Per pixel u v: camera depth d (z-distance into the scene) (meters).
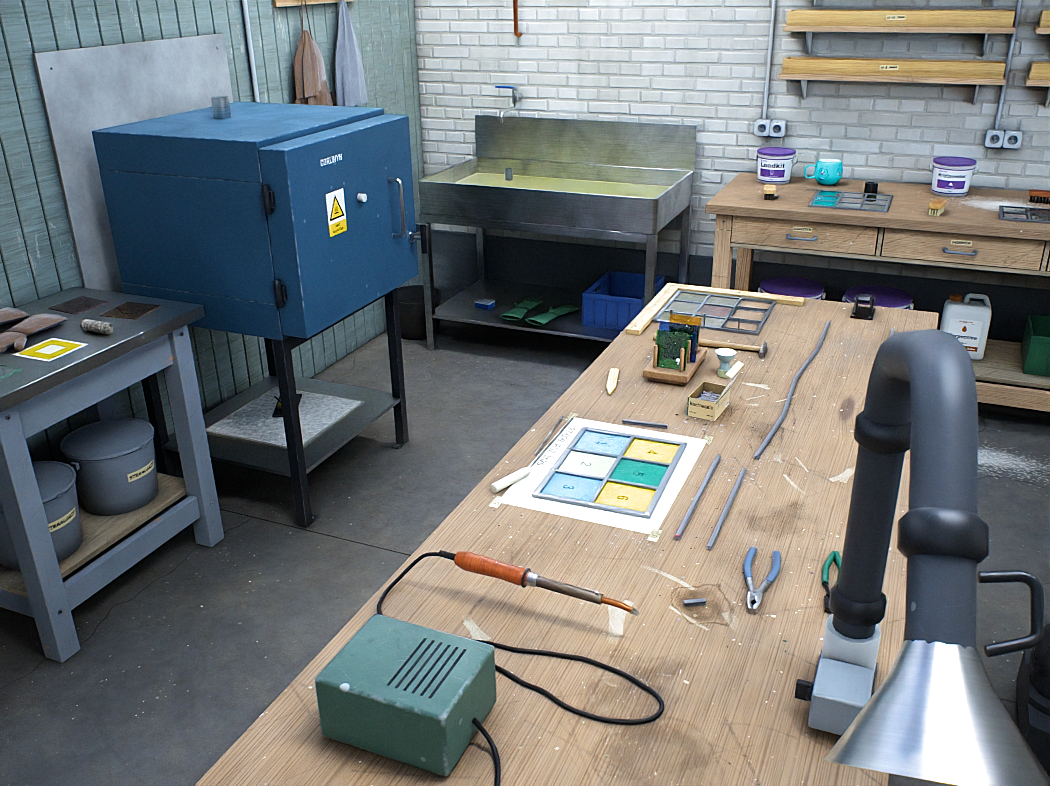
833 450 1.980
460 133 5.193
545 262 5.290
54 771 2.401
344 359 4.878
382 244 3.405
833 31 4.115
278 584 3.111
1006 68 4.043
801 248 4.027
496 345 5.020
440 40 5.033
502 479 1.857
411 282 5.429
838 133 4.428
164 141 2.991
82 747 2.473
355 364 4.814
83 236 3.262
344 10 4.352
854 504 1.213
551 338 5.099
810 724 1.249
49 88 3.052
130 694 2.651
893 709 0.751
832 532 1.699
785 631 1.452
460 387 4.531
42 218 3.119
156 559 3.255
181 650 2.818
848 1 4.198
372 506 3.549
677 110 4.679
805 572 1.590
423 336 5.111
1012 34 3.988
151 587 3.108
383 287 3.456
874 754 0.729
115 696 2.645
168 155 3.007
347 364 4.816
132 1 3.320
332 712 1.231
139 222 3.167
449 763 1.188
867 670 1.267
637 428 2.088
